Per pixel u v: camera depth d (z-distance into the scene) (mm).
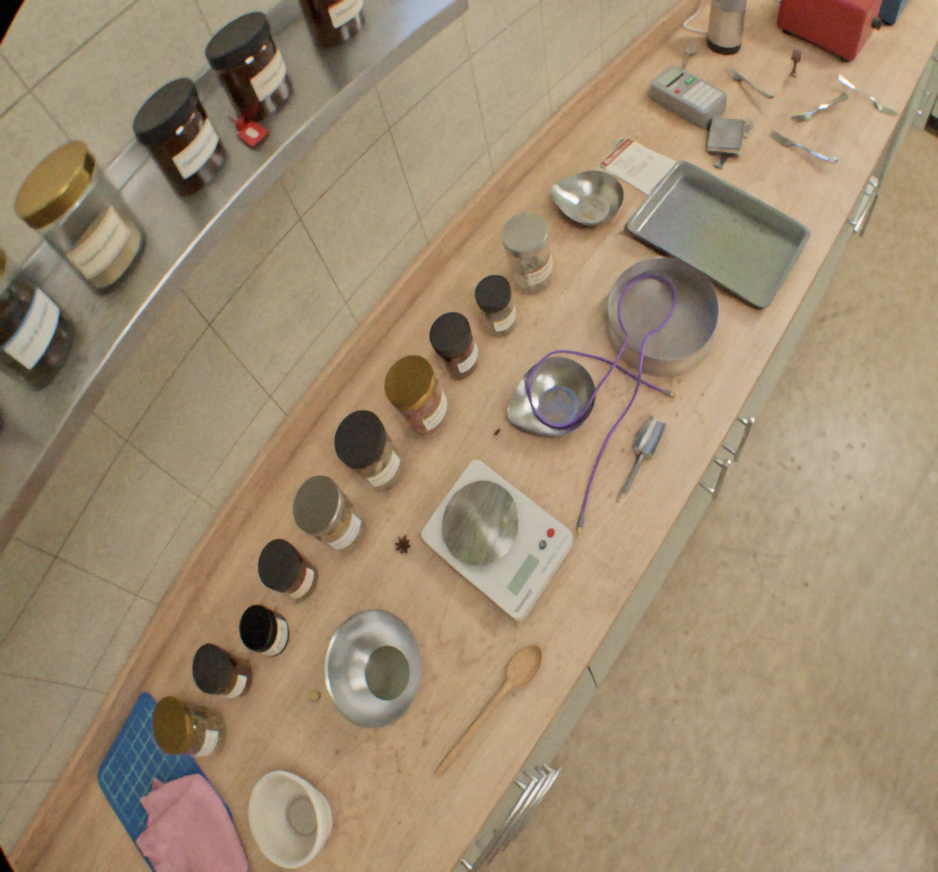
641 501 980
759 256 1156
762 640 1735
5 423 413
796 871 1476
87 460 638
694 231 1183
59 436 411
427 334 1115
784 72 1387
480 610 923
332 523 864
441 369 1085
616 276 1148
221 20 536
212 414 837
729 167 1252
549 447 1021
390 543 967
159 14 466
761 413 2008
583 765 1622
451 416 1049
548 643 901
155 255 473
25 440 405
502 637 906
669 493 983
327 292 952
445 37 874
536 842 1542
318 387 1015
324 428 1050
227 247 726
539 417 1035
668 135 1295
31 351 393
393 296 1082
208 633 911
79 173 372
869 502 1877
